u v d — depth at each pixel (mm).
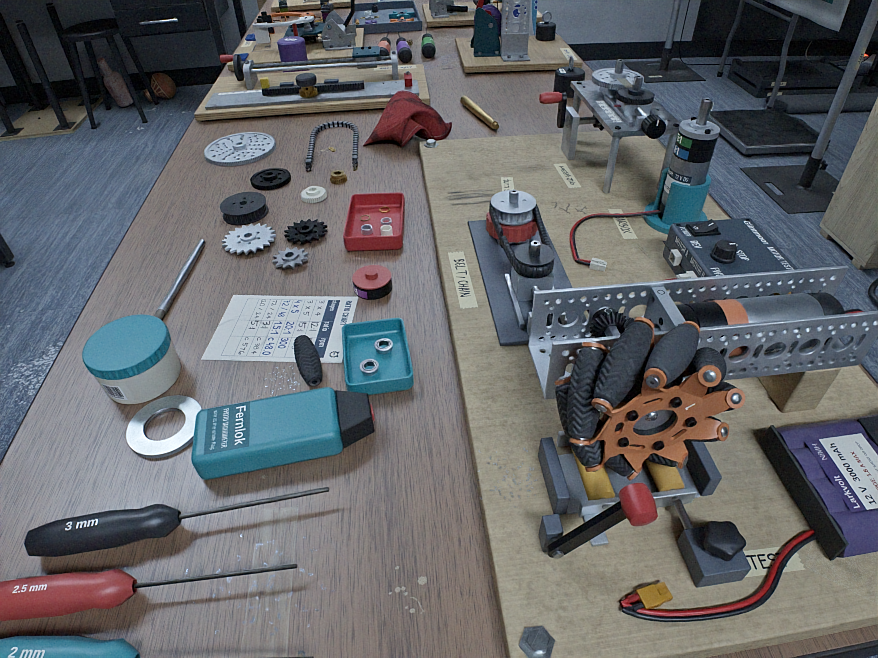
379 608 314
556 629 286
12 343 1572
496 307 472
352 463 387
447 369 451
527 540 324
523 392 408
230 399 432
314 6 1363
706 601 294
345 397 401
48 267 1853
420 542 343
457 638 301
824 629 283
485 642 299
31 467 386
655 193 618
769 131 2415
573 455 365
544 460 347
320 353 466
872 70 3155
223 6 2707
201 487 374
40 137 2702
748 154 2342
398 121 730
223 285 539
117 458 392
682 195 534
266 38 1044
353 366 452
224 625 307
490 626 305
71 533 325
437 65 1017
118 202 2171
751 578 302
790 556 307
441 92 912
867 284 1693
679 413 296
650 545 319
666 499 331
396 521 354
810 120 2649
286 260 552
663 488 331
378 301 516
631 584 303
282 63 910
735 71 3015
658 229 560
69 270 1836
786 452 339
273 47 1081
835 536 300
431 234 597
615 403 276
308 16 1053
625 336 287
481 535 345
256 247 573
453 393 432
